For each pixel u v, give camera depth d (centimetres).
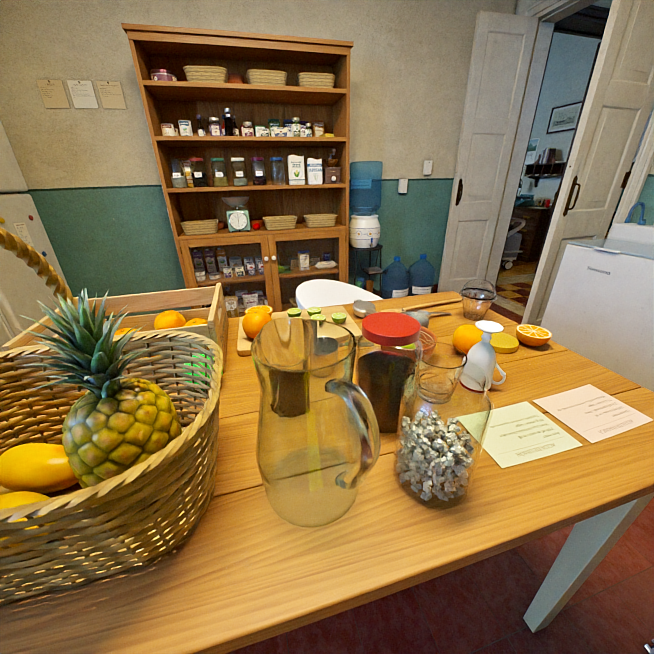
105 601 28.5
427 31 222.0
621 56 144.0
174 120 203.8
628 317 140.3
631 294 137.9
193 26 187.7
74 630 26.5
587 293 156.9
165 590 29.3
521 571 91.8
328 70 214.7
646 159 167.2
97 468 30.3
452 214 266.1
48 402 43.4
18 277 169.2
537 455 42.9
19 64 174.2
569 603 84.2
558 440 45.2
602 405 51.9
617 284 142.9
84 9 171.8
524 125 250.7
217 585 29.7
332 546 32.8
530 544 98.7
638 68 149.4
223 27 191.7
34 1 165.1
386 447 45.1
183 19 185.1
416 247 297.4
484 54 217.2
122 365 33.1
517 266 419.2
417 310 92.7
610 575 89.8
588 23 252.1
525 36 217.4
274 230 220.6
